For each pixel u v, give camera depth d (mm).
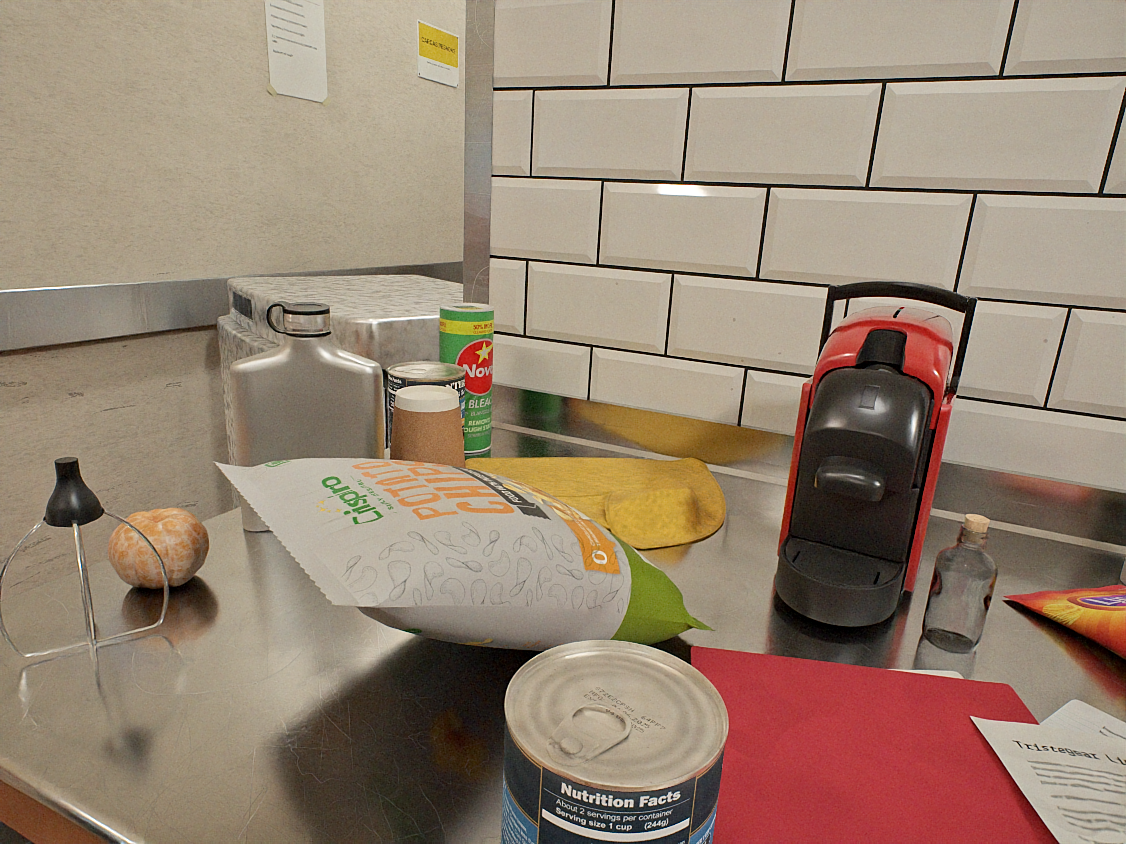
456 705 456
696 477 869
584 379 976
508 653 511
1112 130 676
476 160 965
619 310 928
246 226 1980
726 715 286
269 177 2019
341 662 492
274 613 545
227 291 1925
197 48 1773
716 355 887
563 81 891
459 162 2773
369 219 2395
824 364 596
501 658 505
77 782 384
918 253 765
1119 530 732
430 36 2503
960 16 703
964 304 584
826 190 792
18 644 494
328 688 465
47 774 389
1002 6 689
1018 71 696
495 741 427
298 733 426
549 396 985
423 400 720
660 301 902
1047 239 714
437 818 372
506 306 1000
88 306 1618
